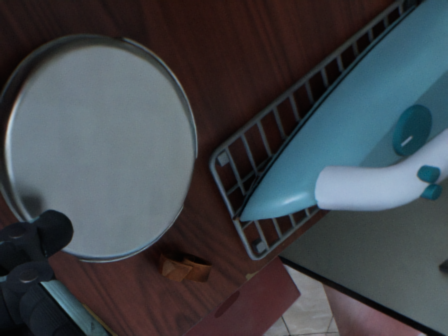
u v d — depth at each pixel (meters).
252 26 0.399
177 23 0.370
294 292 1.010
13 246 0.262
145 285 0.467
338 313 1.838
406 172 0.363
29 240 0.264
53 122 0.295
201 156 0.431
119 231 0.349
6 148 0.290
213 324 0.943
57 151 0.304
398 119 0.405
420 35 0.414
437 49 0.404
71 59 0.284
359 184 0.380
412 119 0.403
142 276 0.460
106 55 0.292
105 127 0.311
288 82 0.438
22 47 0.330
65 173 0.312
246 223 0.481
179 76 0.389
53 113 0.292
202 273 0.439
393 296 0.999
